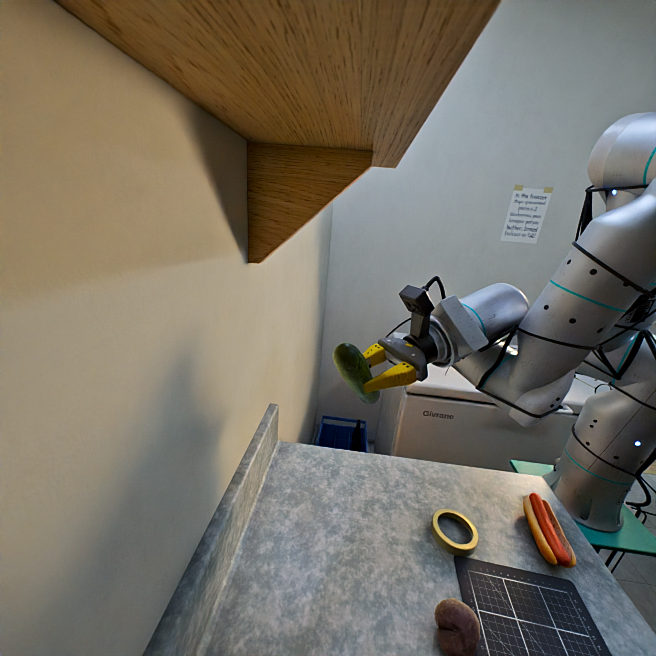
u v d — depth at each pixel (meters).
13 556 0.148
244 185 0.382
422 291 0.444
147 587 0.267
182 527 0.319
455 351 0.477
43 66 0.137
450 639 0.359
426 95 0.200
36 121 0.137
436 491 0.589
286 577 0.426
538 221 1.484
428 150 1.426
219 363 0.366
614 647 0.383
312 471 0.609
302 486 0.573
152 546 0.267
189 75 0.202
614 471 0.612
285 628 0.373
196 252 0.286
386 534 0.498
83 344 0.174
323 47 0.155
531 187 1.438
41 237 0.145
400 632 0.379
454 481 0.616
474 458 1.214
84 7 0.140
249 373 0.487
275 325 0.623
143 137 0.203
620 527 0.648
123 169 0.189
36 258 0.144
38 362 0.150
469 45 0.143
